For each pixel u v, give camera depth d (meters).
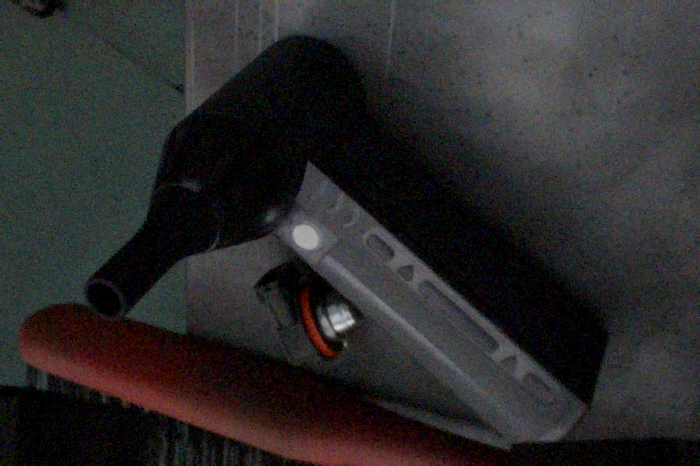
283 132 0.310
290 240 0.322
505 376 0.311
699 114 0.307
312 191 0.315
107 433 0.191
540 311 0.330
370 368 0.409
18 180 1.801
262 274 0.416
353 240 0.314
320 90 0.334
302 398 0.404
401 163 0.344
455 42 0.334
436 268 0.316
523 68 0.327
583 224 0.340
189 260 0.432
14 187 1.813
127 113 1.615
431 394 0.400
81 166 1.712
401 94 0.352
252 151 0.299
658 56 0.306
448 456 0.374
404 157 0.345
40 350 0.440
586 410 0.311
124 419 0.200
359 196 0.318
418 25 0.338
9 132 1.761
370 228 0.315
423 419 0.407
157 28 1.518
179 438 0.423
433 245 0.322
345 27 0.351
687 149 0.313
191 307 0.443
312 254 0.321
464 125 0.345
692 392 0.346
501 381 0.312
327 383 0.415
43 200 1.791
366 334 0.403
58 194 1.767
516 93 0.332
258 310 0.425
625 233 0.334
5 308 1.969
